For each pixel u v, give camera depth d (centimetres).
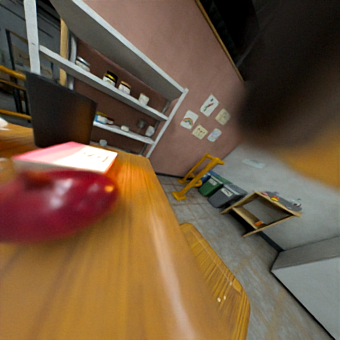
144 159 37.1
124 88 75.7
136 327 6.0
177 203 143.5
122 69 89.7
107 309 6.2
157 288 7.9
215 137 185.2
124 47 60.7
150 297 7.3
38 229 5.4
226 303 24.4
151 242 10.9
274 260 116.2
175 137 157.9
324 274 75.9
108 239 9.6
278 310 71.7
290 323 67.5
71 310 5.7
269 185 161.1
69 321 5.4
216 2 113.0
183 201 154.9
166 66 97.3
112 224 11.0
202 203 173.6
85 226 7.2
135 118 120.9
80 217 6.5
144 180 22.7
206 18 83.8
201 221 128.1
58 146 14.9
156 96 112.0
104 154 18.8
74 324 5.4
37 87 13.2
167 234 12.5
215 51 100.9
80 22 56.0
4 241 5.2
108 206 8.2
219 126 170.1
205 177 212.6
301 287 81.7
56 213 5.7
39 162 10.7
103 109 105.3
